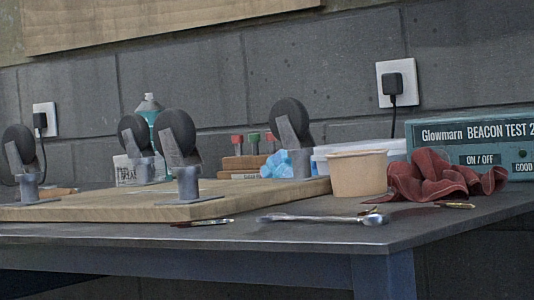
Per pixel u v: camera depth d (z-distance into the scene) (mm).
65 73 2512
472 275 1805
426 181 1340
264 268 1182
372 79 1908
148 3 2261
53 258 1450
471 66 1768
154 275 1311
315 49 1990
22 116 2655
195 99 2223
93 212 1476
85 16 2409
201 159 1405
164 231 1289
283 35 2041
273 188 1481
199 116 2220
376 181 1491
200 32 2191
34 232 1432
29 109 2625
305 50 2007
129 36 2313
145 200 1490
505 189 1392
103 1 2361
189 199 1391
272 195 1468
